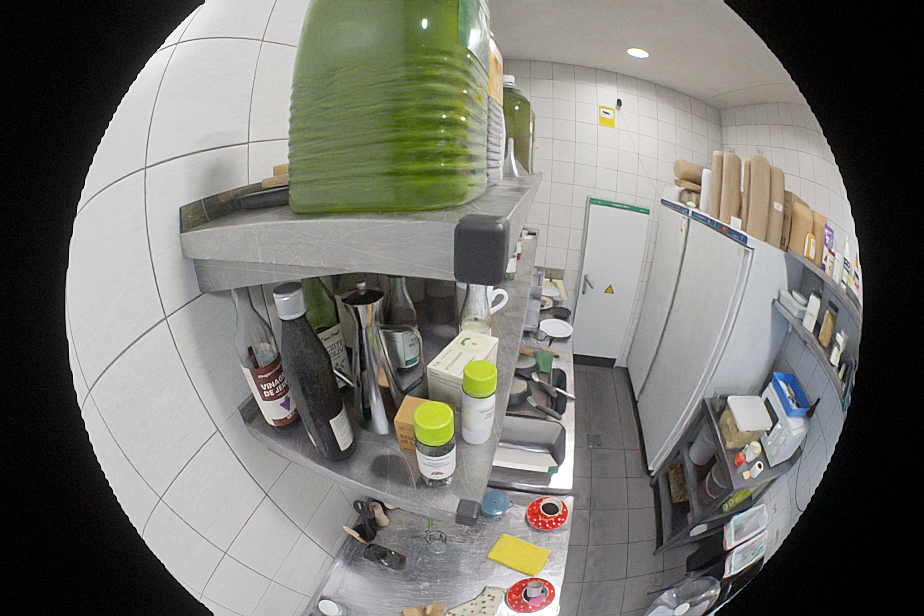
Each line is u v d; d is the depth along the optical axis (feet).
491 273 0.556
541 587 1.770
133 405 0.528
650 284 8.162
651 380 7.019
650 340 7.645
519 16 3.839
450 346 1.653
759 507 2.167
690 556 2.978
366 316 1.188
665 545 3.376
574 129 7.339
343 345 1.523
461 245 0.548
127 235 0.500
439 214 0.602
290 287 0.914
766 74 1.319
